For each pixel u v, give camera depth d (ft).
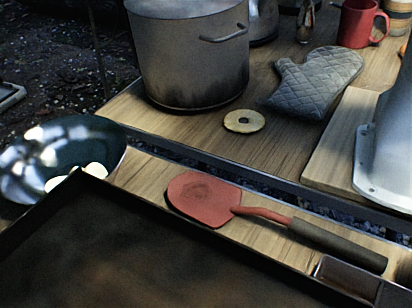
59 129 2.218
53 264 1.259
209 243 1.261
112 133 2.155
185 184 1.971
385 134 1.767
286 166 2.095
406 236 4.490
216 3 2.103
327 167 1.981
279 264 1.108
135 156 2.253
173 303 1.126
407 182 1.704
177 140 2.336
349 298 1.021
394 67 2.785
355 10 2.833
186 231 1.298
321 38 3.221
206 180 1.995
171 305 1.122
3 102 7.174
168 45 2.150
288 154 2.167
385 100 1.901
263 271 1.183
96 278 1.208
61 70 8.235
